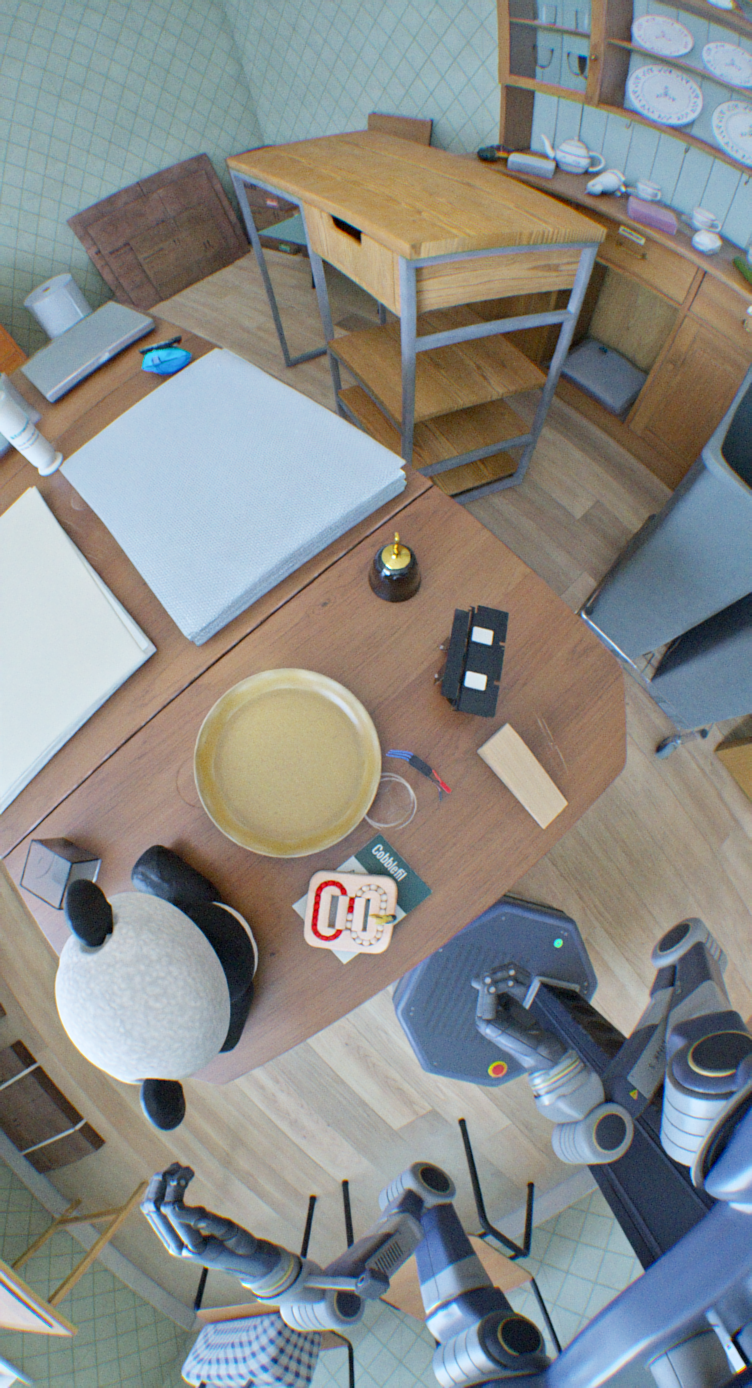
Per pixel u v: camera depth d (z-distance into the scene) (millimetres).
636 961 1036
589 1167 373
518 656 591
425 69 638
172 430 732
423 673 613
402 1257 288
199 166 1468
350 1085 1132
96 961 338
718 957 383
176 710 669
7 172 1013
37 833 676
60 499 814
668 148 406
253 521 655
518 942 931
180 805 640
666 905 1051
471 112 754
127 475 728
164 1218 236
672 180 505
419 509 661
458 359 1033
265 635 666
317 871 587
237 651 669
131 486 720
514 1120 991
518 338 1369
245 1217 1047
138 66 765
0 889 1489
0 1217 875
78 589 718
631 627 971
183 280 2014
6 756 683
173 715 668
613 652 1121
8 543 784
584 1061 558
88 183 1299
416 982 961
